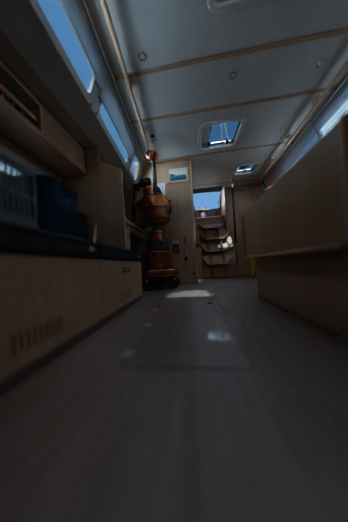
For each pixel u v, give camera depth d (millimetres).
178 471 271
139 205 2762
